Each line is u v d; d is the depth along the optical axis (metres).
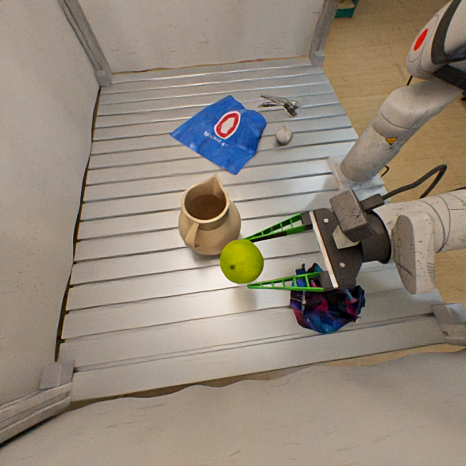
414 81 1.862
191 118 0.681
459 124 1.649
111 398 0.822
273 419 0.246
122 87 0.752
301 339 0.430
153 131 0.665
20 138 0.411
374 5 2.406
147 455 0.202
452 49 0.273
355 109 1.725
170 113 0.697
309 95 0.734
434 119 1.673
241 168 0.600
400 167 1.486
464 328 0.390
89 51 0.684
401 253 0.215
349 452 0.178
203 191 0.404
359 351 0.420
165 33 0.699
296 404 0.284
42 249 0.419
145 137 0.655
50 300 0.432
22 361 0.357
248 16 0.694
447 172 1.466
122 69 0.783
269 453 0.185
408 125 0.397
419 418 0.198
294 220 0.315
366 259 0.250
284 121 0.686
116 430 0.277
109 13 0.640
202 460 0.193
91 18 0.646
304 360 0.415
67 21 0.610
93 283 0.490
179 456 0.196
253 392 0.335
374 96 1.787
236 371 0.408
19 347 0.357
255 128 0.589
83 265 0.494
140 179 0.600
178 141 0.647
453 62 0.303
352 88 1.830
